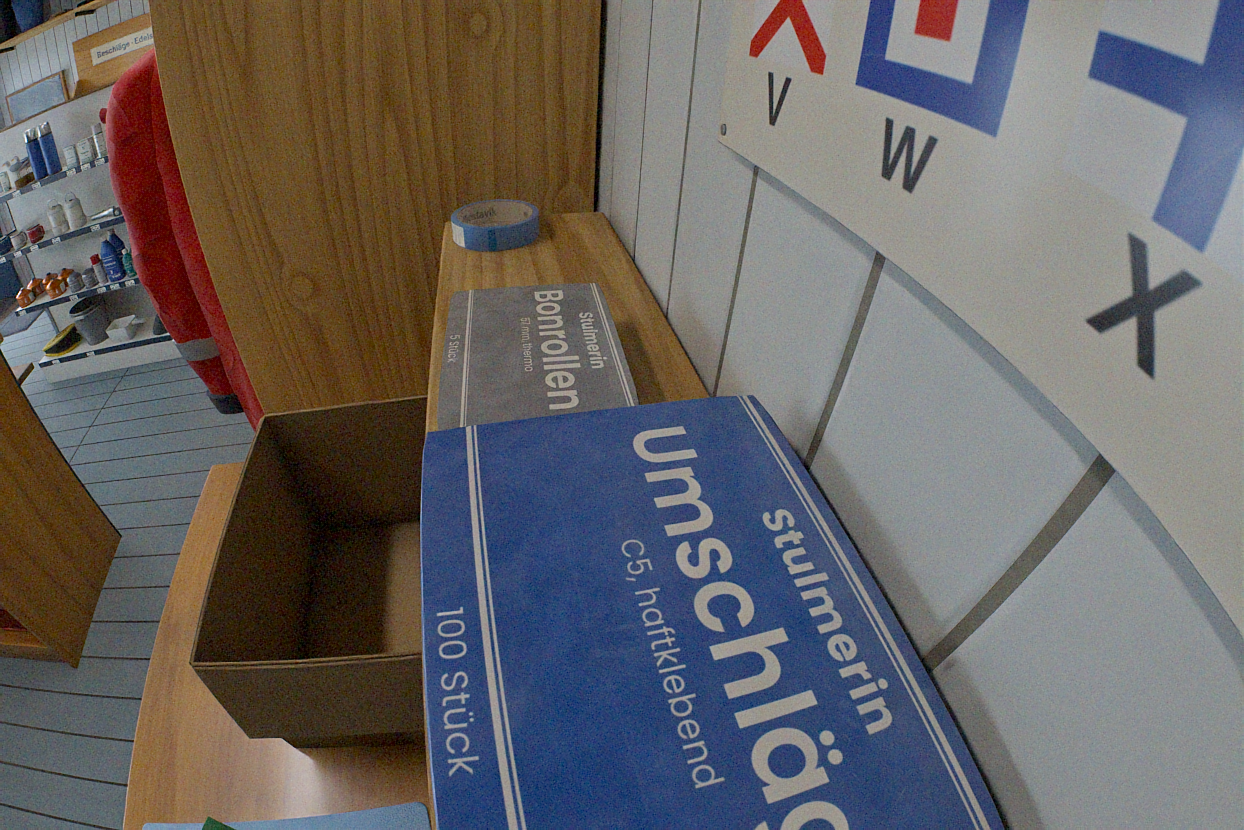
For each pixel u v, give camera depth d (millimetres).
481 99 547
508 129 578
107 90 1621
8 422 1016
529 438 233
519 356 327
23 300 1887
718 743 141
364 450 581
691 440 237
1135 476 90
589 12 505
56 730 980
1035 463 130
